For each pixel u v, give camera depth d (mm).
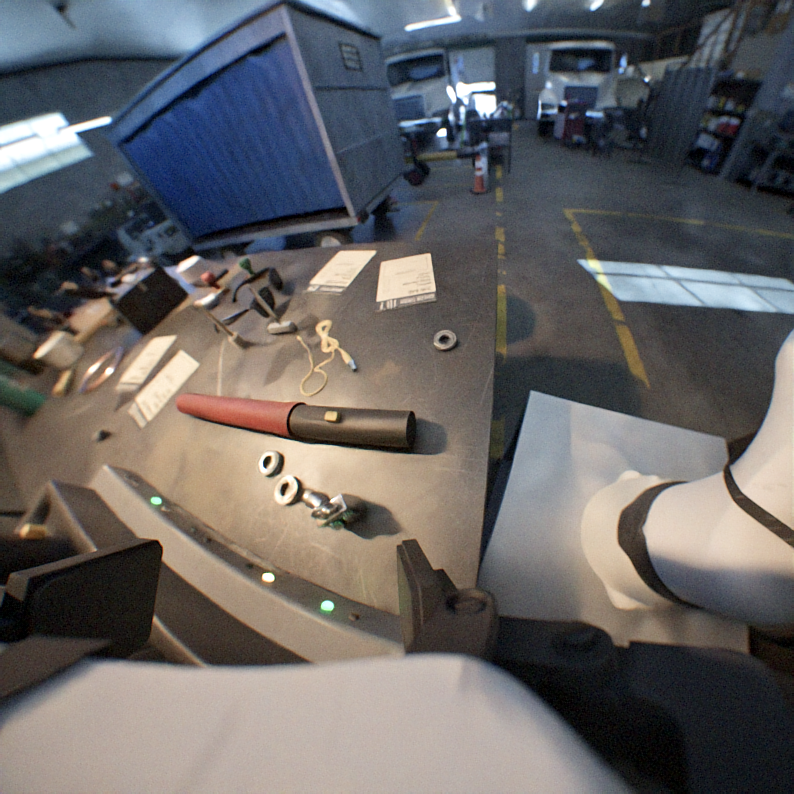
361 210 1798
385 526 188
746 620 76
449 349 315
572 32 8029
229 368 335
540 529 284
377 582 157
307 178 1561
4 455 216
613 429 361
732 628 152
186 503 198
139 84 3877
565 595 225
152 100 1038
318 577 159
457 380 286
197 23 3566
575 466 333
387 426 214
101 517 127
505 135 3301
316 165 1482
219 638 83
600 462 330
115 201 4169
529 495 317
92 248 3608
